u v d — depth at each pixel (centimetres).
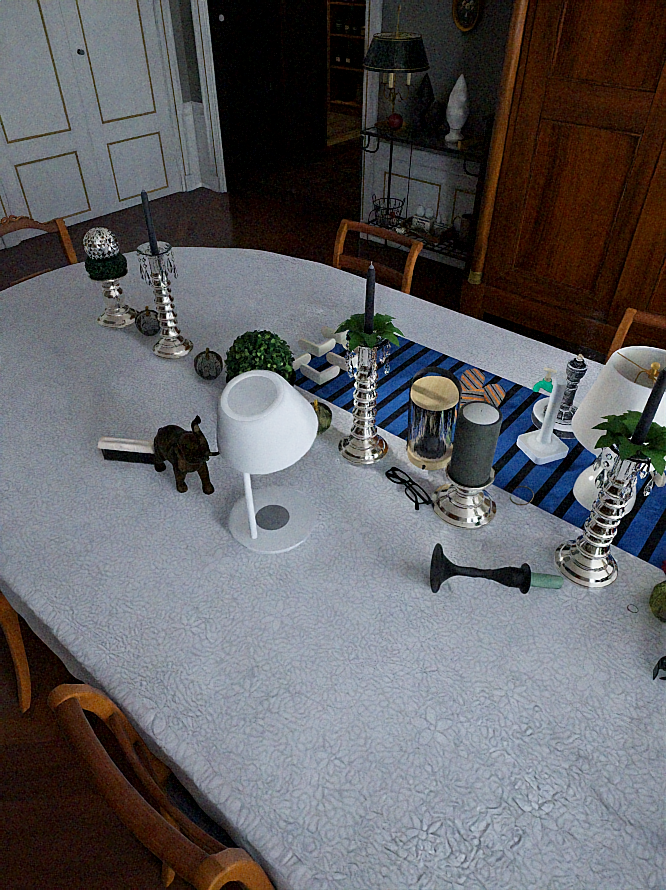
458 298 375.0
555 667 107.0
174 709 100.6
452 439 154.8
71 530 130.8
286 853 85.0
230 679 104.8
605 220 279.2
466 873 83.3
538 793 91.3
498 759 95.0
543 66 263.5
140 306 209.3
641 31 236.7
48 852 148.8
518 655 108.8
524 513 135.4
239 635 111.5
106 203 478.7
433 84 361.3
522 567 117.9
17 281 224.9
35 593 118.2
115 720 96.4
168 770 119.3
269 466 110.4
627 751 96.1
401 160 397.9
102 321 197.9
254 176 560.6
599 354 325.7
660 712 100.9
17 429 157.3
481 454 121.1
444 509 133.1
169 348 183.0
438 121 347.0
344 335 189.4
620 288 287.2
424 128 362.3
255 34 518.4
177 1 455.0
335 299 213.6
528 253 311.0
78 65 420.8
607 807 89.9
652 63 239.4
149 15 443.6
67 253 235.0
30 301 211.8
